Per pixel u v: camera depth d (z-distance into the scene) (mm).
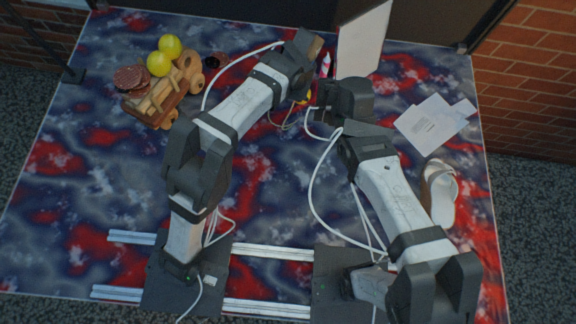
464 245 845
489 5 924
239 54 1025
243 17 1057
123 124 909
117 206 824
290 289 777
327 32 1082
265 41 1051
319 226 838
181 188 456
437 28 1022
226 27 1062
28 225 793
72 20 1426
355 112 494
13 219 795
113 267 770
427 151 940
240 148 905
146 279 731
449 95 1019
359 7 975
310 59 596
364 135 500
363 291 572
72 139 883
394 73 1037
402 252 375
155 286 727
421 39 1073
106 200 828
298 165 898
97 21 1038
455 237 851
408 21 1007
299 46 573
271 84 497
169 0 1019
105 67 975
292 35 1068
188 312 712
